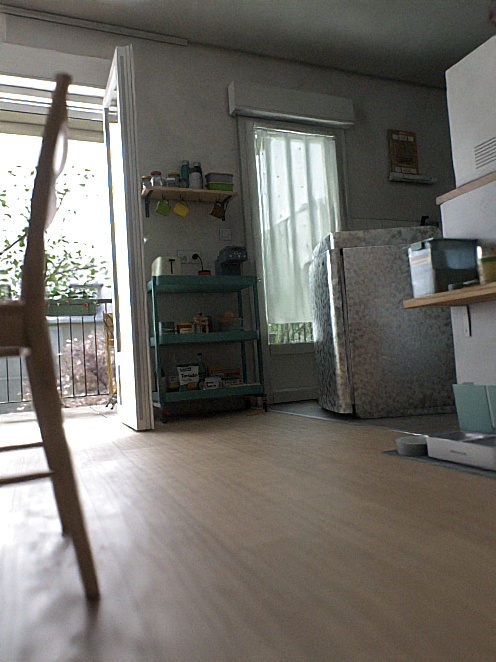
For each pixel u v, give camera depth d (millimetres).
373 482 1319
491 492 1160
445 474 1350
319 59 3990
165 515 1154
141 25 3450
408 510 1072
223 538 979
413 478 1331
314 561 840
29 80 3127
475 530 931
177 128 3576
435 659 555
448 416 2450
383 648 582
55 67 3177
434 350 2572
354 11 3455
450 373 2566
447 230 1858
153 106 3522
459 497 1138
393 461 1549
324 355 2764
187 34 3578
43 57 3154
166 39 3584
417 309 2585
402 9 3468
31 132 4768
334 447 1846
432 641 590
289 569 816
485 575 748
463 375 1815
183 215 3376
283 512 1116
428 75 4334
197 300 3526
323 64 4063
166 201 3500
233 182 3708
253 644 609
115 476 1605
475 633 600
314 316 2974
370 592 719
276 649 595
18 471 1798
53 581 831
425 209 4387
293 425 2505
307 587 748
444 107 4573
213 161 3661
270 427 2489
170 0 3232
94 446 2262
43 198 779
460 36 3816
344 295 2604
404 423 2319
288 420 2714
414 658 560
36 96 3225
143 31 3503
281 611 683
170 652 604
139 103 3485
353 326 2576
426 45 3901
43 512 1247
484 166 1732
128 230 2704
